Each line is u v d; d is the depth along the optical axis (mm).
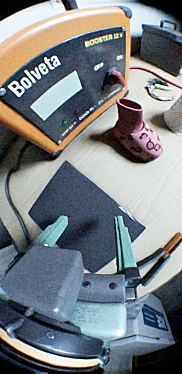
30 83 71
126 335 260
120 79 115
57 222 149
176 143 191
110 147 226
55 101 114
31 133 135
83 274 51
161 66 176
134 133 164
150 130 156
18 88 67
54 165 252
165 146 198
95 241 215
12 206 268
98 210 217
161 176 200
